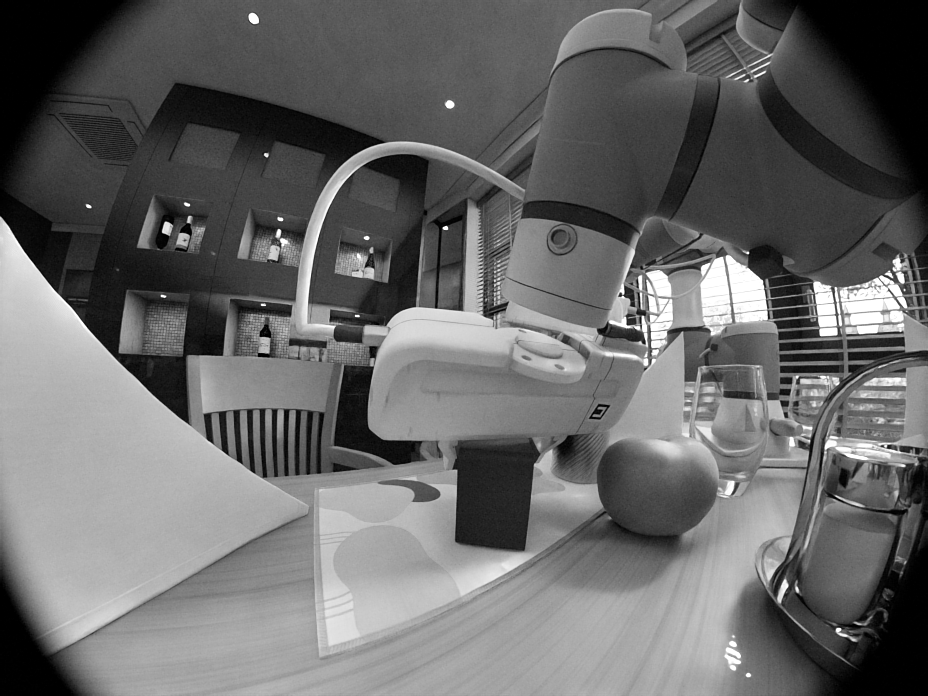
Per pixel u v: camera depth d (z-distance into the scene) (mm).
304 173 1319
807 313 478
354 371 1571
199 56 605
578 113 63
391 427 129
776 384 219
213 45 584
